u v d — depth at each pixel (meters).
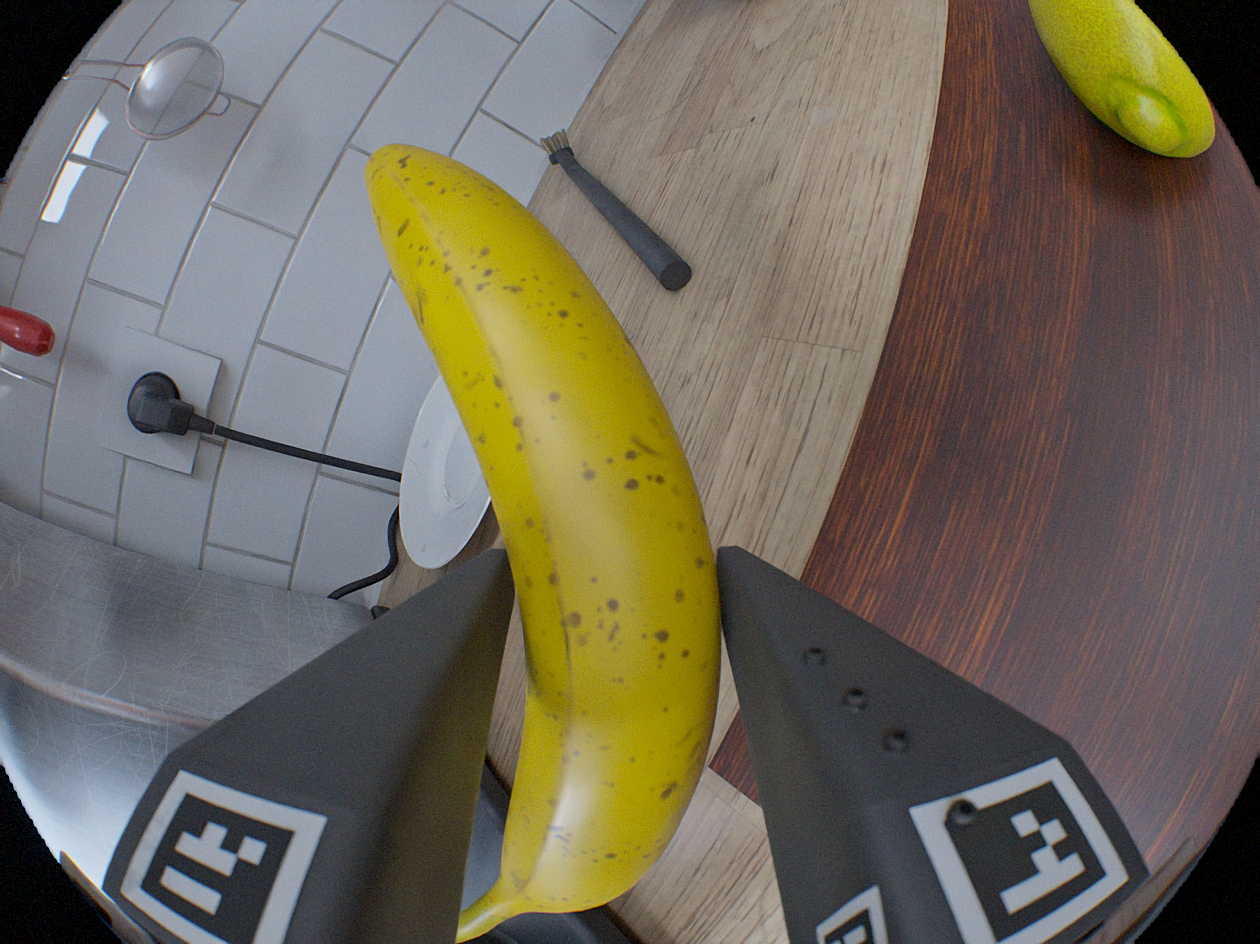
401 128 0.311
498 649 0.083
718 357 0.203
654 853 0.076
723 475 0.187
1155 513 0.083
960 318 0.134
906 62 0.162
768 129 0.214
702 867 0.146
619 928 0.158
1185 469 0.077
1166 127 0.056
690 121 0.261
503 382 0.080
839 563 0.146
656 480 0.080
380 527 0.391
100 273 0.206
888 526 0.138
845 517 0.149
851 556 0.144
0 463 0.169
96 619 0.157
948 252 0.140
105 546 0.210
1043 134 0.115
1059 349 0.110
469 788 0.058
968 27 0.137
